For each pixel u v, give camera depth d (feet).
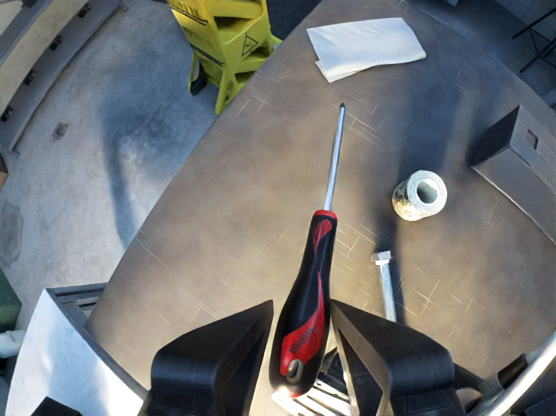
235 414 0.272
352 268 1.020
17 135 4.447
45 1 3.216
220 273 1.059
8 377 3.921
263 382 0.976
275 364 0.371
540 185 0.976
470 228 0.998
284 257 1.049
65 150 4.572
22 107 4.509
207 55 3.356
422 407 0.170
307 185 1.085
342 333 0.354
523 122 0.769
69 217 4.322
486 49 4.176
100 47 4.962
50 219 4.364
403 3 1.205
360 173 1.074
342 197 1.066
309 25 1.214
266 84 1.173
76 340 1.135
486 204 1.006
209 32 2.721
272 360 0.380
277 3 4.655
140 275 1.085
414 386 0.185
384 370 0.201
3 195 4.633
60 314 1.164
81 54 5.011
